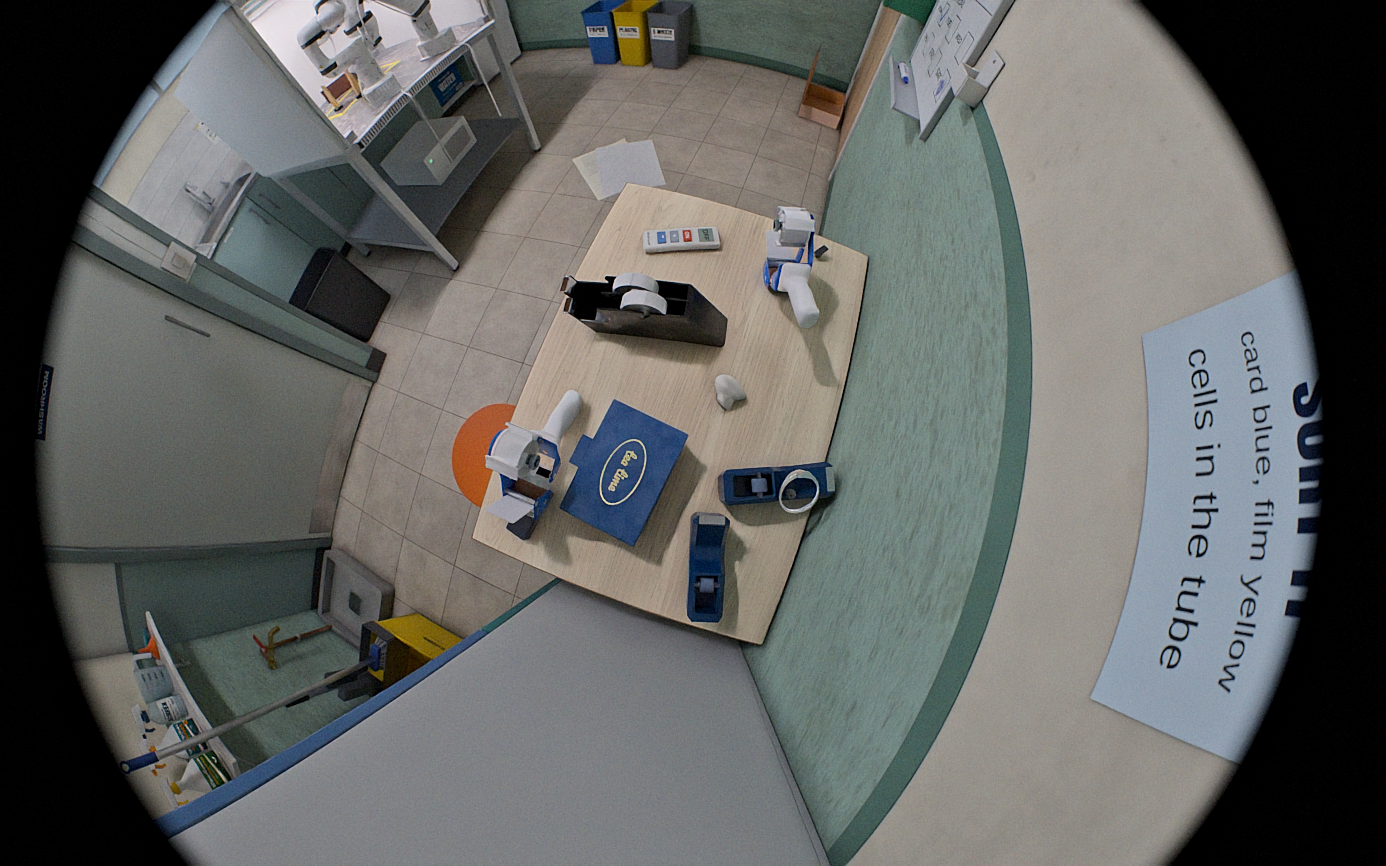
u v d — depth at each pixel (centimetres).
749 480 60.3
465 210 154.0
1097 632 10.0
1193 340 6.0
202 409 55.5
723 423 65.1
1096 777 5.1
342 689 75.7
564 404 60.4
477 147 133.8
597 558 62.4
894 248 56.4
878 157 75.9
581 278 68.6
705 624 61.0
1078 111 10.5
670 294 61.4
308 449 111.5
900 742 20.8
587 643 52.9
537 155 158.1
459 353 144.1
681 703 43.6
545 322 145.3
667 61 162.3
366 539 134.3
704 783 28.0
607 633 59.3
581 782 23.8
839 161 140.1
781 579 61.9
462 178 131.0
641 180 154.4
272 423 89.5
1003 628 17.2
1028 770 9.4
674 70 168.8
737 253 69.2
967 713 16.5
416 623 120.6
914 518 33.1
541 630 51.2
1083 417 15.2
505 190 155.1
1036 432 19.6
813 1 105.4
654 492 56.0
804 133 160.3
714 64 170.1
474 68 151.2
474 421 94.7
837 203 122.7
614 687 42.7
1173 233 5.8
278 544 98.6
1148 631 6.6
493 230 151.8
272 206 84.6
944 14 28.2
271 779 7.5
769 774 31.2
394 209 98.7
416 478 137.7
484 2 61.9
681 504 63.5
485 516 63.1
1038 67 12.9
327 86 61.0
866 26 109.7
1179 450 7.2
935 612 24.8
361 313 133.1
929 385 37.1
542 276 148.0
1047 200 18.2
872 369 55.6
